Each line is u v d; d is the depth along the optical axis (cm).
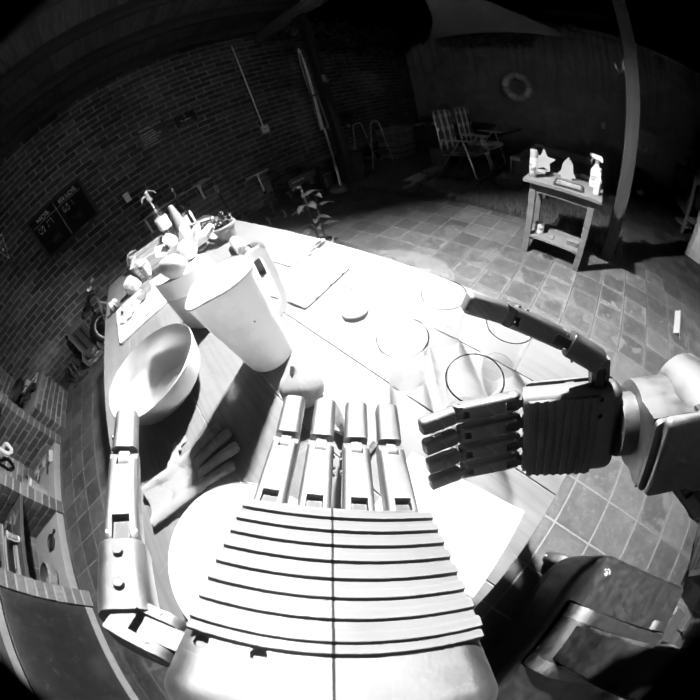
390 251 203.7
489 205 221.6
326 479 12.0
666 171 138.5
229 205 305.2
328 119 244.0
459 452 20.7
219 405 49.6
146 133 187.9
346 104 322.4
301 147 323.6
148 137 192.2
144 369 58.2
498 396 19.0
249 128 263.3
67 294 207.9
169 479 40.4
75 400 200.9
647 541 42.4
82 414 182.0
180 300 59.0
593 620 20.6
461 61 266.3
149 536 33.8
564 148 267.9
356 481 12.0
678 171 116.2
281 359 51.2
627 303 113.7
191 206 273.1
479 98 307.9
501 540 24.4
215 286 46.1
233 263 45.0
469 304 15.3
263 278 75.9
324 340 53.6
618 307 114.7
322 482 11.8
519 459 19.2
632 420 11.6
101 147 161.5
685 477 6.6
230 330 41.7
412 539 7.5
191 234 104.7
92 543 98.3
